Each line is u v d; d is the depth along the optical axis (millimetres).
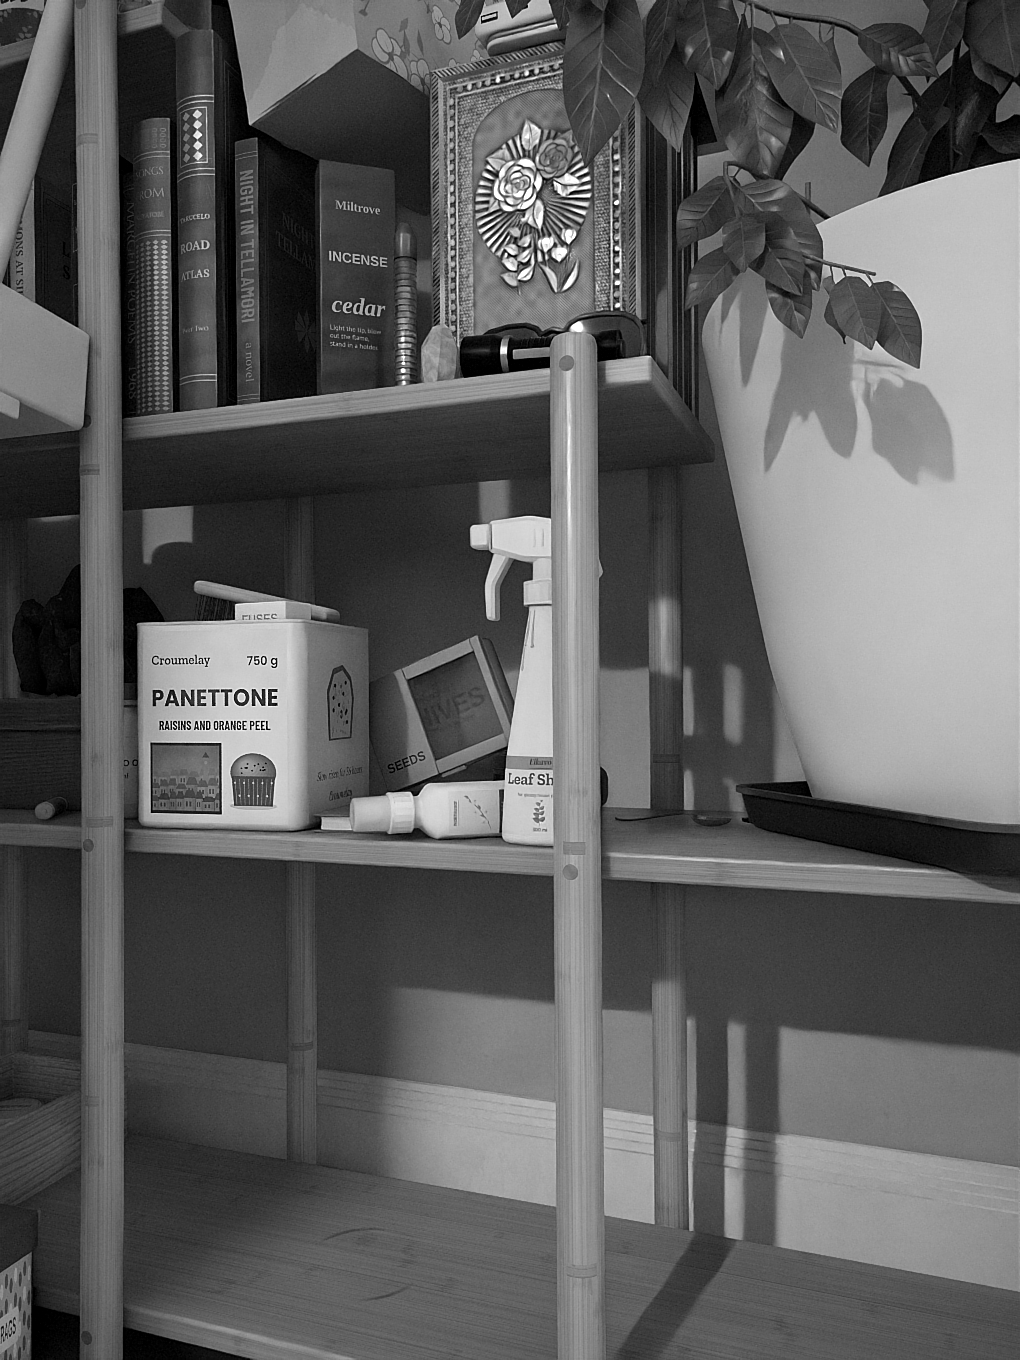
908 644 603
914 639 601
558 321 747
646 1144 1028
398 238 745
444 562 1123
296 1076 1035
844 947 977
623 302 730
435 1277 828
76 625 981
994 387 555
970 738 598
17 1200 954
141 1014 1260
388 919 1144
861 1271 834
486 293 766
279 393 812
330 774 814
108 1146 776
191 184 791
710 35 644
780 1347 739
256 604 787
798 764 993
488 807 728
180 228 799
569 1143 644
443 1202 947
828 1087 982
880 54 678
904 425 582
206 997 1227
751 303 649
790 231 533
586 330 714
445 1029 1120
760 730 1005
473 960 1109
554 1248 869
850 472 609
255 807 773
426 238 1132
